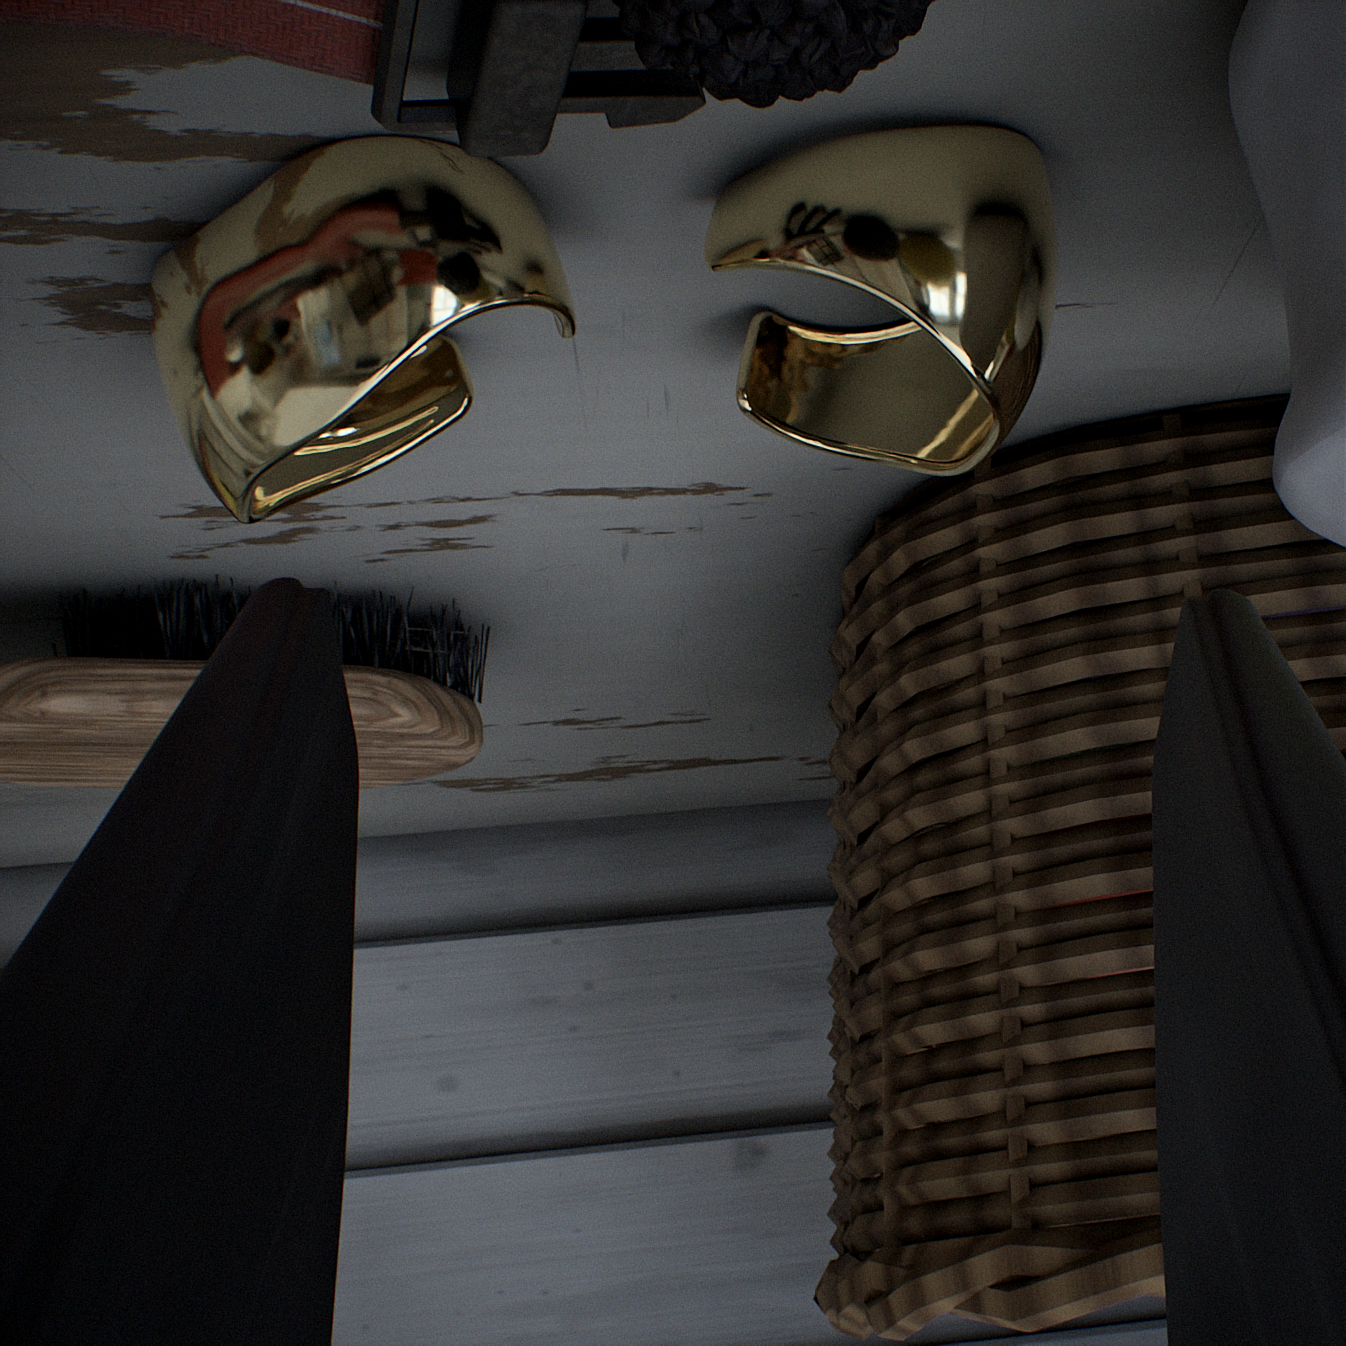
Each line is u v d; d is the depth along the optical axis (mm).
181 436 278
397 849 633
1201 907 82
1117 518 363
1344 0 221
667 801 620
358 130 257
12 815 553
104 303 292
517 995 621
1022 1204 328
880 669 391
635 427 353
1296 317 232
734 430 359
